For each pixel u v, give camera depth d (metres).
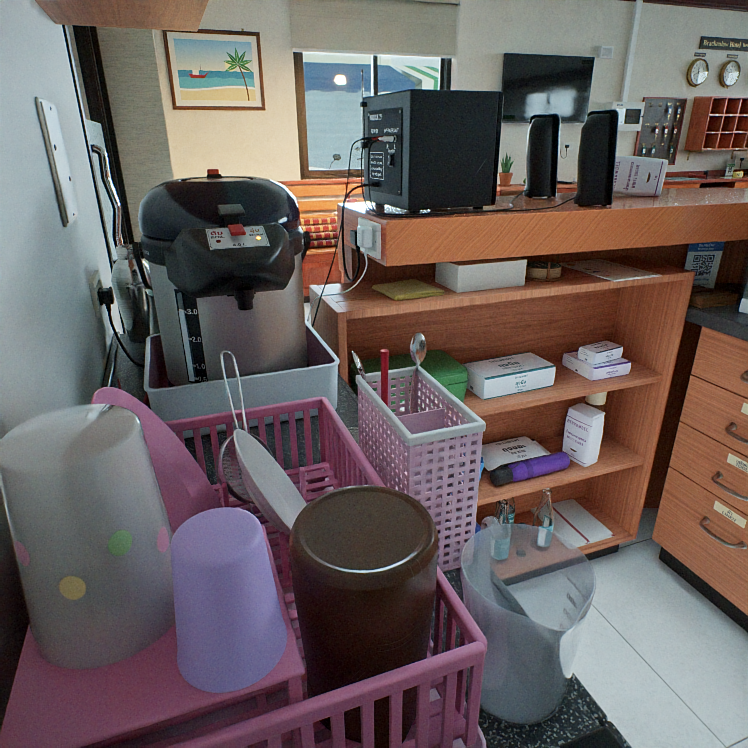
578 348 1.632
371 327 1.367
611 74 5.269
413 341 0.619
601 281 1.299
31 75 0.810
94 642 0.304
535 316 1.533
